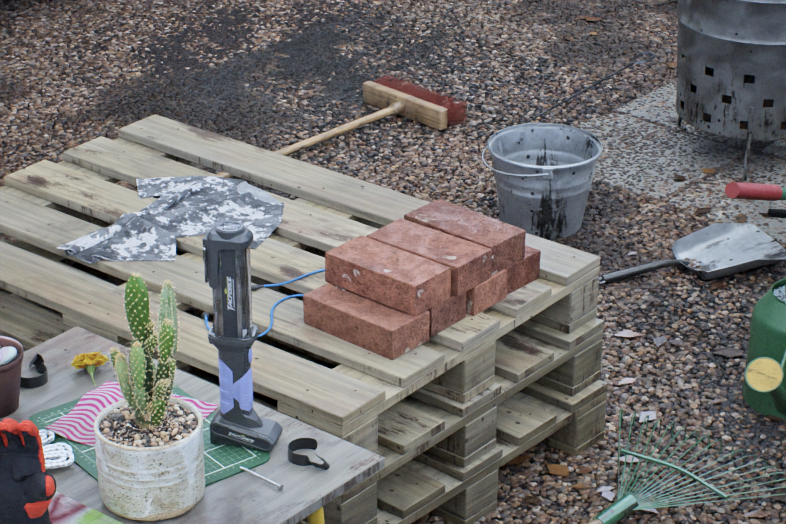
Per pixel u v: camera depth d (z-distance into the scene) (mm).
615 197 5208
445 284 3643
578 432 4043
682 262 4805
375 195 4220
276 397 3488
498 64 6068
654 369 4388
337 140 5527
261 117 5674
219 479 2681
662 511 3886
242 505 2630
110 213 4130
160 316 2511
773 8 5063
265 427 2752
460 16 6459
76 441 2760
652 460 3963
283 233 4076
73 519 2596
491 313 3791
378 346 3592
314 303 3663
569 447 4067
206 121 5648
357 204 4179
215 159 4384
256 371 3542
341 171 5343
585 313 3989
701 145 5517
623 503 3806
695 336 4525
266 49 6170
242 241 2601
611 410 4227
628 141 5541
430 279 3600
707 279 4772
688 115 5350
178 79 5937
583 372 4018
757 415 4224
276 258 3948
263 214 4125
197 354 3596
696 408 4248
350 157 5427
